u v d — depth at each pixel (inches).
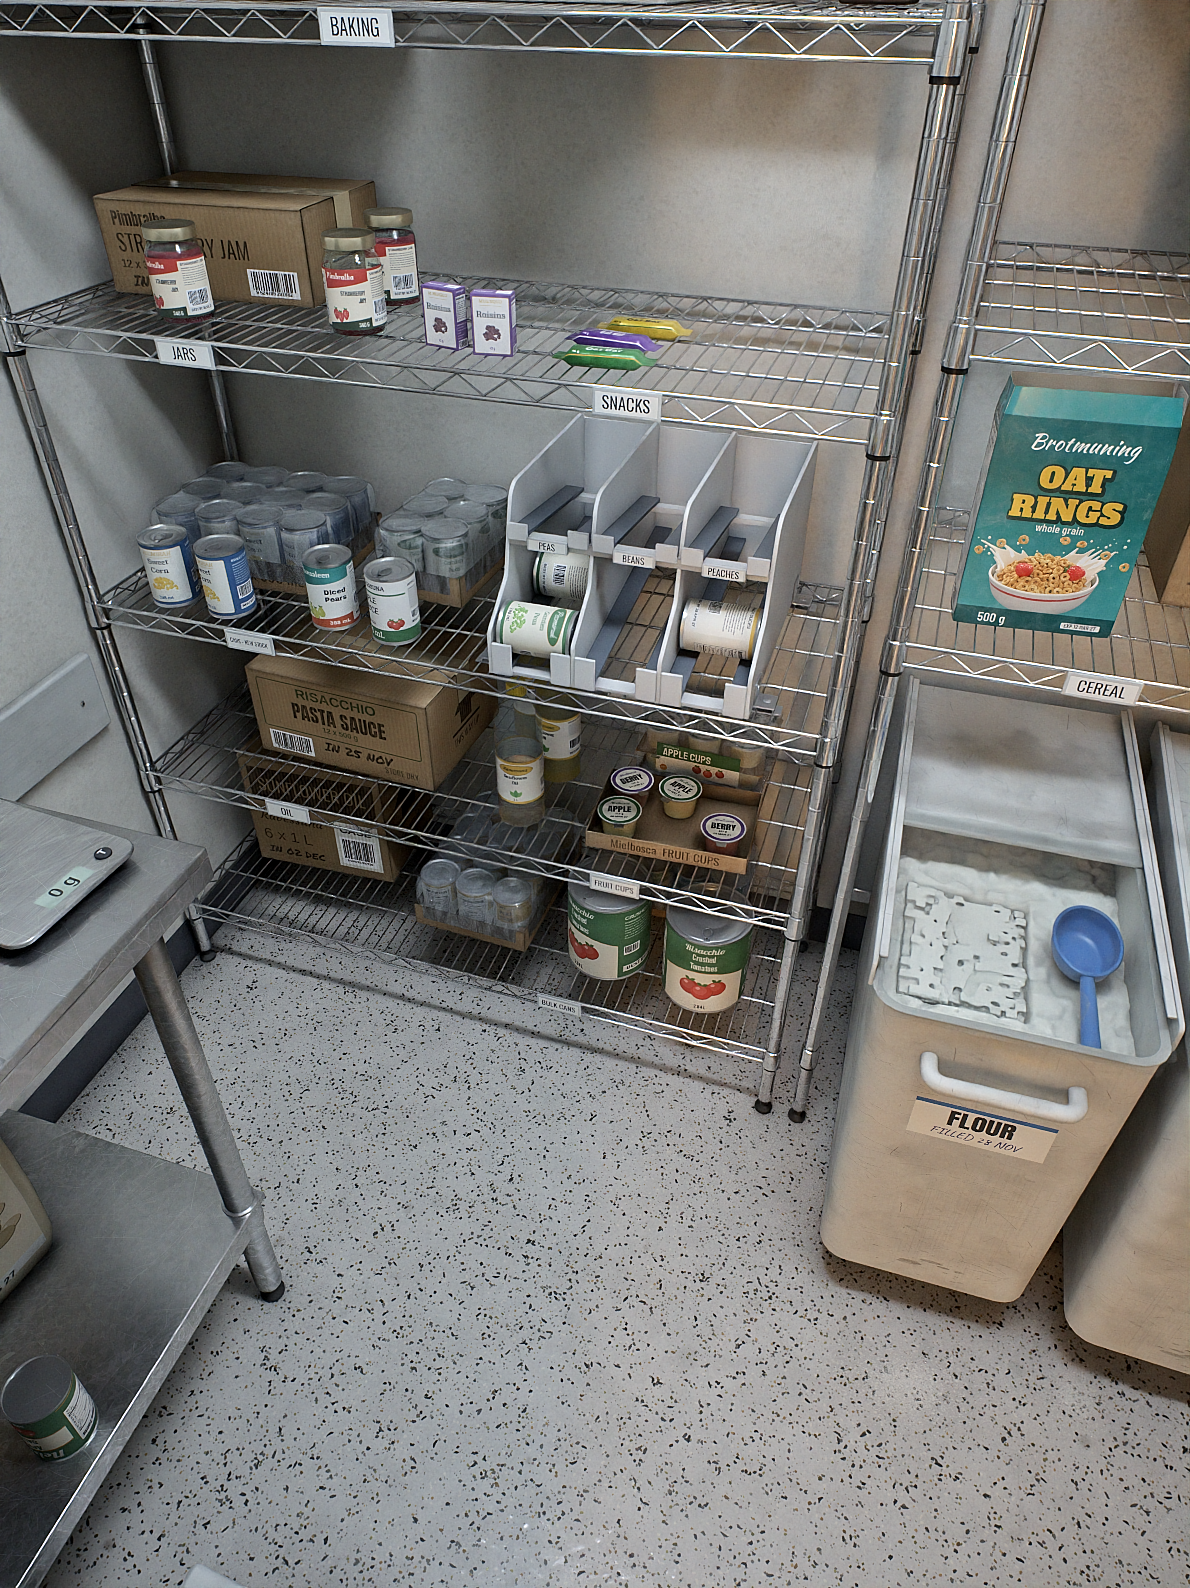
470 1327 64.55
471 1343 63.81
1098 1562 55.31
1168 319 43.99
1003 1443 59.71
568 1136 75.02
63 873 43.02
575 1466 58.66
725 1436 59.90
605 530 59.35
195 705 81.65
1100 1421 60.64
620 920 73.89
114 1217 59.06
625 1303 65.76
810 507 67.87
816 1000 68.19
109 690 72.23
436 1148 74.20
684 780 71.81
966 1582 54.60
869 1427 60.32
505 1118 76.14
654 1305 65.68
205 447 76.74
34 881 42.63
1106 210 53.86
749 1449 59.39
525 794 69.19
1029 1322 65.01
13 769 64.35
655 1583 54.48
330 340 71.32
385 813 81.50
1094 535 48.97
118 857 43.79
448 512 67.94
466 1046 81.13
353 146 63.42
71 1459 49.58
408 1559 55.22
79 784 71.27
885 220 57.14
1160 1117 51.01
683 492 68.51
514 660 60.72
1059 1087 49.46
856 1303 65.86
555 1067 79.66
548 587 63.47
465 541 65.66
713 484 60.92
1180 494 54.47
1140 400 45.34
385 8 42.27
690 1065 79.88
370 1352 63.36
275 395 75.13
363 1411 60.80
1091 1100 49.37
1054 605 51.44
